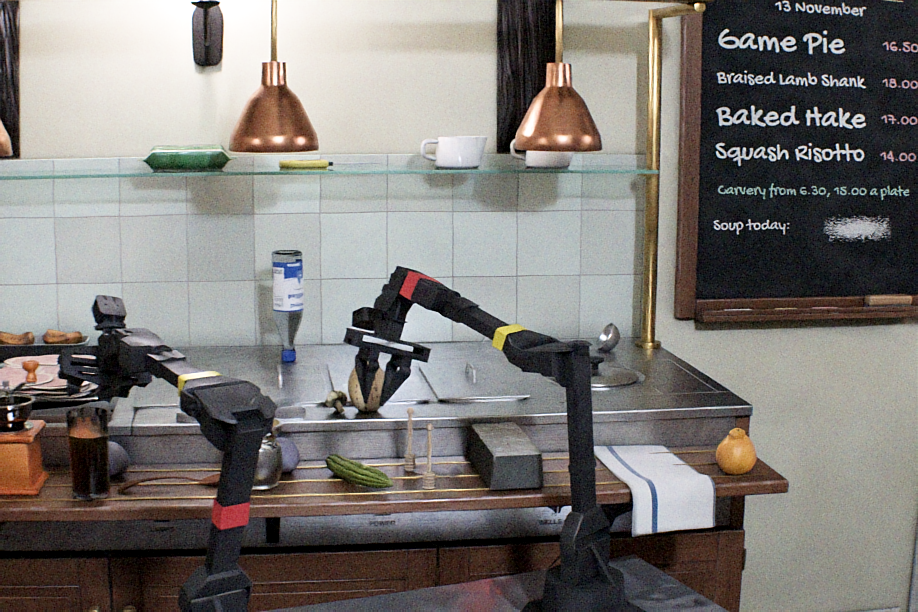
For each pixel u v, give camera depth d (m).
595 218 3.051
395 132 2.958
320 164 2.800
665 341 3.137
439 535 2.406
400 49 2.930
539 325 3.072
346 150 2.948
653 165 2.919
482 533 2.418
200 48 2.849
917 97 3.126
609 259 3.072
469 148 2.813
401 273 2.181
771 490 2.223
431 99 2.959
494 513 2.416
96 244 2.884
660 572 2.276
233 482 1.690
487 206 3.008
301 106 2.497
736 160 3.078
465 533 2.413
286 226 2.944
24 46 2.797
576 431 1.996
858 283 3.178
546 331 3.077
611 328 2.968
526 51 2.962
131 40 2.833
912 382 3.262
